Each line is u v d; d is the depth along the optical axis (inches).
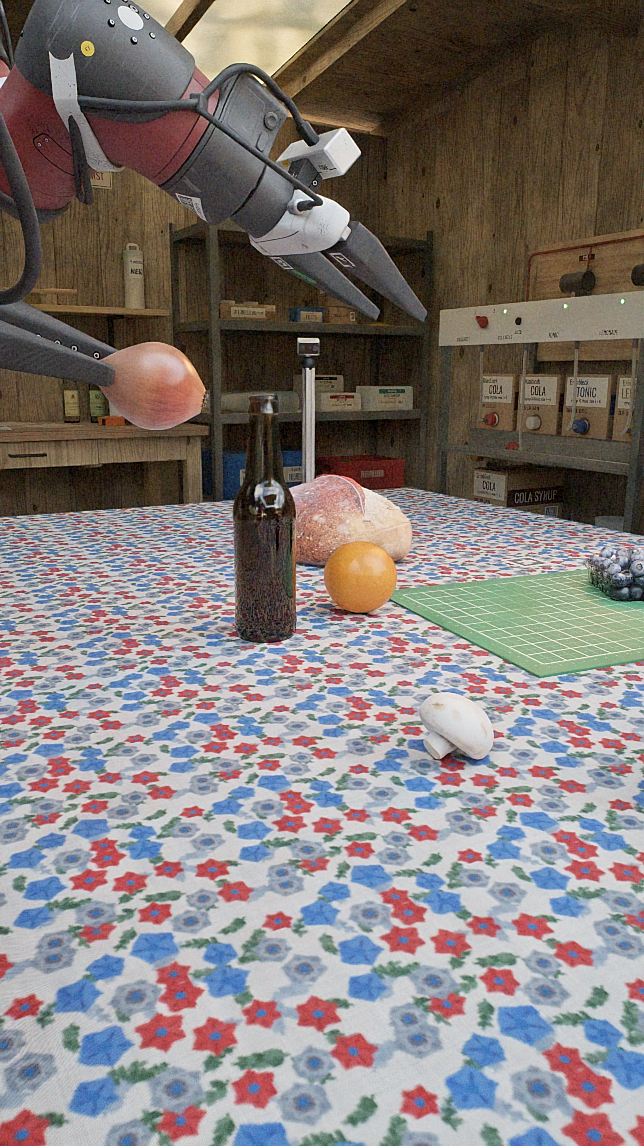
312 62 136.09
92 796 19.84
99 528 53.68
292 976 13.97
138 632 32.33
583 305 99.80
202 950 14.58
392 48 133.40
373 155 160.99
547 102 126.44
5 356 15.65
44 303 136.94
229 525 55.02
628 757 22.04
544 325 105.53
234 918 15.44
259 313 140.62
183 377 16.20
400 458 170.01
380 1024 12.95
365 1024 12.95
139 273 137.88
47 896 16.05
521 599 37.04
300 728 23.70
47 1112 11.37
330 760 21.76
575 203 124.04
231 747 22.47
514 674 28.07
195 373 16.60
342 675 27.87
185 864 17.12
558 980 13.91
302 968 14.16
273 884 16.47
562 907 15.82
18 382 137.48
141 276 138.32
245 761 21.67
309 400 65.09
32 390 138.83
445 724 20.99
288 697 25.96
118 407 16.45
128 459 126.25
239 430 158.99
